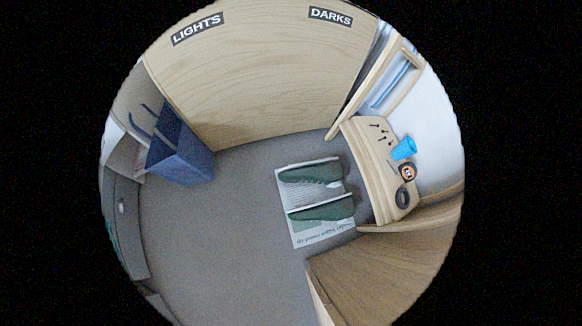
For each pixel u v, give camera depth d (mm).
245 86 285
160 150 346
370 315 73
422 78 168
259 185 505
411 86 239
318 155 552
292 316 325
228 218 460
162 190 482
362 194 499
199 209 466
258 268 403
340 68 271
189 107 276
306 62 249
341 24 131
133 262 209
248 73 250
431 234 144
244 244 431
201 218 454
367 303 105
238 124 419
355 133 412
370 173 374
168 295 287
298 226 456
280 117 445
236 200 484
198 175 432
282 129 519
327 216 391
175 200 471
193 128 356
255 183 507
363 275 193
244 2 65
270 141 570
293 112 434
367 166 383
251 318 315
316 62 251
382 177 345
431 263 68
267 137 547
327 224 458
